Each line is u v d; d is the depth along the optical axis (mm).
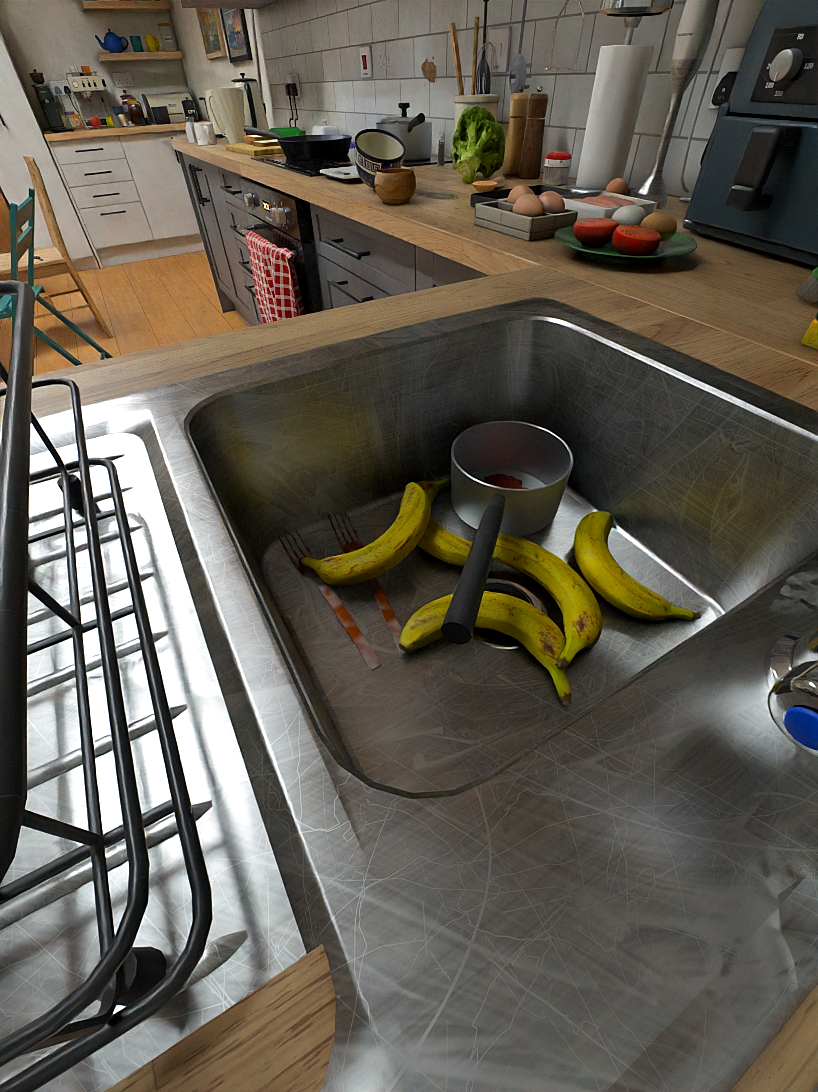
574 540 474
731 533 404
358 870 153
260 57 2503
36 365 2584
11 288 221
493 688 382
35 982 138
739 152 636
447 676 390
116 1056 127
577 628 389
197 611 236
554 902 146
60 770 181
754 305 521
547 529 512
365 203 981
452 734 356
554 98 1147
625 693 195
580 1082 118
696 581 450
